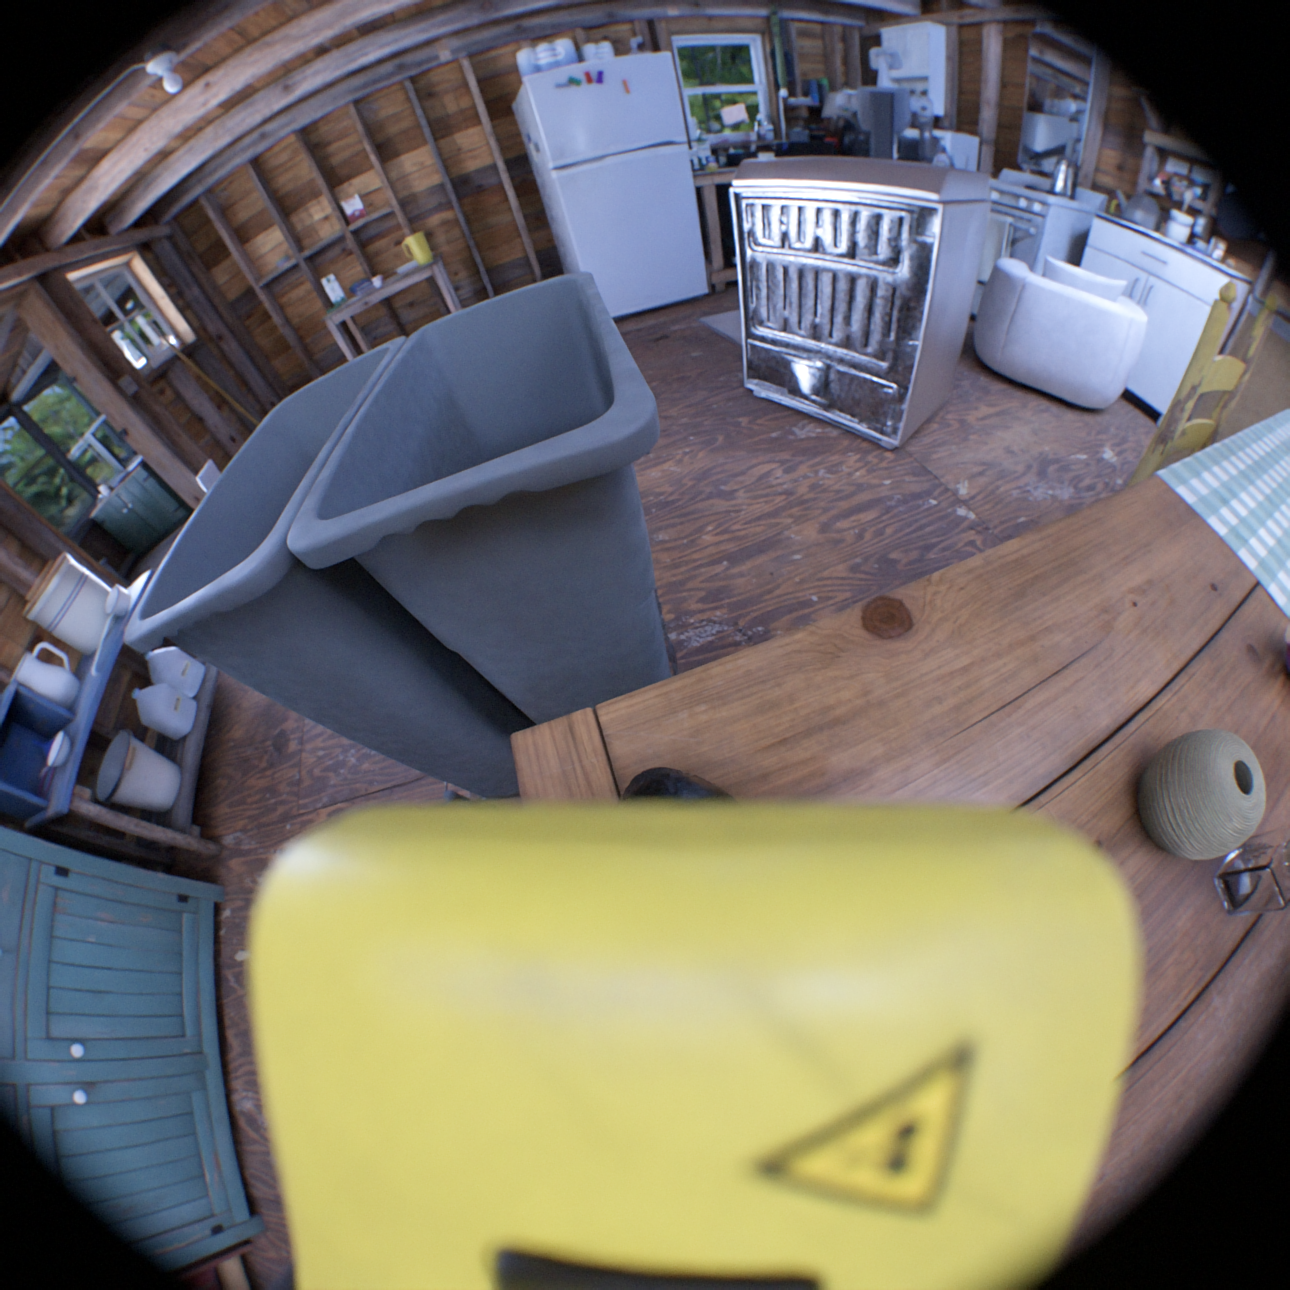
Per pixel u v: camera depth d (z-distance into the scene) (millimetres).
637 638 442
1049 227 1065
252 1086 677
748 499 1391
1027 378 1374
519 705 545
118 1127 312
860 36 1259
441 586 329
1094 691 196
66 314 926
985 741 207
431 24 894
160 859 1076
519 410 658
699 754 251
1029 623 234
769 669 268
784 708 252
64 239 686
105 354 1201
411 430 461
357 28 756
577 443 227
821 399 1452
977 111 1177
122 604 997
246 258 1923
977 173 647
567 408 666
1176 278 675
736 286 2669
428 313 2858
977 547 1090
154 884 801
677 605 1229
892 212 760
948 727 219
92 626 943
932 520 1180
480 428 662
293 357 2713
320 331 2645
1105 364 1038
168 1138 400
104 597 992
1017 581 251
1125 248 828
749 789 233
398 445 426
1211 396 471
